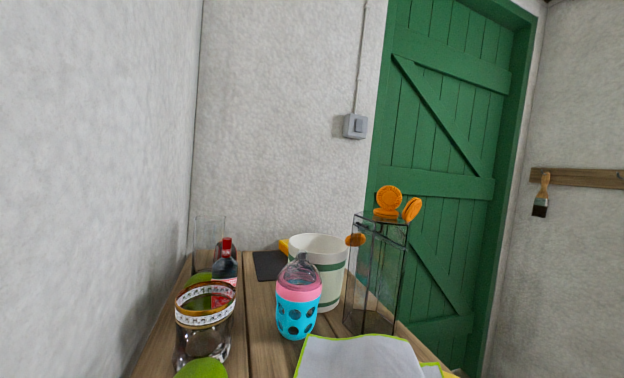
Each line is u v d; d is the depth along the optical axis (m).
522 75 1.168
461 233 1.217
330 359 0.323
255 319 0.409
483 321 1.255
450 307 1.244
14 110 0.125
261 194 0.729
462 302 1.245
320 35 0.748
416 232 1.069
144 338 0.366
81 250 0.191
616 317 0.896
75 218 0.180
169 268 0.491
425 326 1.152
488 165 1.243
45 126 0.145
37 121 0.139
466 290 1.280
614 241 0.914
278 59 0.707
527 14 1.126
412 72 0.969
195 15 0.547
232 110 0.673
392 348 0.313
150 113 0.317
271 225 0.751
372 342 0.322
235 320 0.400
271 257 0.679
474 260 1.279
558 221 1.075
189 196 0.655
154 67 0.318
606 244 0.933
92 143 0.194
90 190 0.197
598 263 0.949
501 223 1.217
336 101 0.792
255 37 0.676
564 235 1.052
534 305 1.135
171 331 0.360
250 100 0.689
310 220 0.801
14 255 0.131
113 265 0.247
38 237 0.147
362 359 0.307
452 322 1.227
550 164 1.117
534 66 1.180
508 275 1.249
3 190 0.122
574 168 1.023
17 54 0.124
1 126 0.118
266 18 0.682
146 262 0.348
